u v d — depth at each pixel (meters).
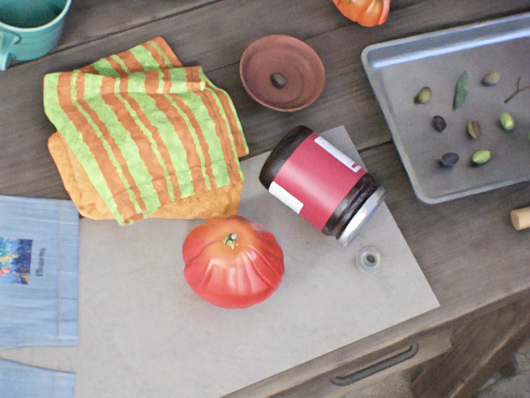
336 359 1.481
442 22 1.666
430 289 1.530
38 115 1.529
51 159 1.512
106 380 1.428
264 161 1.554
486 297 1.539
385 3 1.604
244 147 1.532
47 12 1.571
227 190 1.517
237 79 1.589
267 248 1.432
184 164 1.481
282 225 1.528
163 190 1.467
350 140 1.583
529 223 1.565
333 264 1.521
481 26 1.644
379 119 1.601
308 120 1.585
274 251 1.440
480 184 1.589
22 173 1.500
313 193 1.478
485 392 2.397
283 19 1.630
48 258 1.464
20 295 1.444
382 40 1.642
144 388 1.432
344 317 1.500
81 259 1.473
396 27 1.653
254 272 1.419
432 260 1.545
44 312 1.441
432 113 1.614
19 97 1.533
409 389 2.374
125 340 1.448
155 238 1.496
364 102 1.606
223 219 1.437
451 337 2.180
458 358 2.169
